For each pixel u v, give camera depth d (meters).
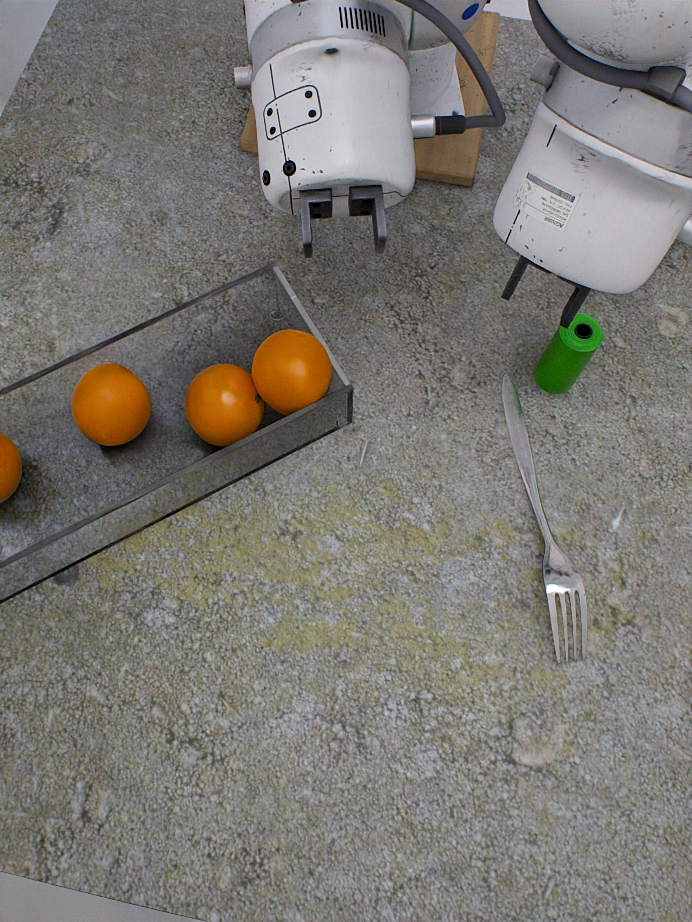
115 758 0.404
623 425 0.478
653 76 0.228
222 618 0.432
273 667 0.422
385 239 0.324
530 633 0.430
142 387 0.441
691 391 0.487
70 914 0.342
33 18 0.585
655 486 0.463
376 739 0.409
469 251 0.525
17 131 0.564
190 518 0.454
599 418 0.479
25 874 0.383
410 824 0.393
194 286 0.513
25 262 0.520
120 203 0.539
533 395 0.485
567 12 0.207
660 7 0.194
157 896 0.380
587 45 0.217
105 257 0.522
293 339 0.414
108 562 0.444
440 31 0.339
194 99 0.576
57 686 0.418
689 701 0.417
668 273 0.520
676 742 0.409
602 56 0.225
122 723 0.411
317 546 0.448
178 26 0.605
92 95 0.577
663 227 0.276
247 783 0.400
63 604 0.434
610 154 0.250
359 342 0.498
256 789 0.399
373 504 0.458
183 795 0.398
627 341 0.500
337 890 0.382
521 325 0.504
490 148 0.559
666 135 0.241
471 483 0.463
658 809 0.396
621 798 0.398
